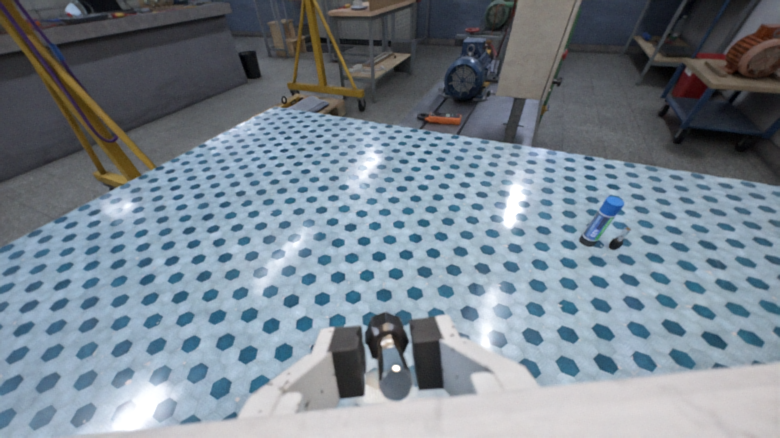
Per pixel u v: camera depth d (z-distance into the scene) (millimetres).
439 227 549
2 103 2086
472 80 1546
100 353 391
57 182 2146
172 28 2914
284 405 64
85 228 590
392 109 2946
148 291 465
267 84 3769
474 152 756
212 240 548
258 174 719
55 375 372
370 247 517
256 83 3822
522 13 944
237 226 575
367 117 2819
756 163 1956
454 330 88
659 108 2693
